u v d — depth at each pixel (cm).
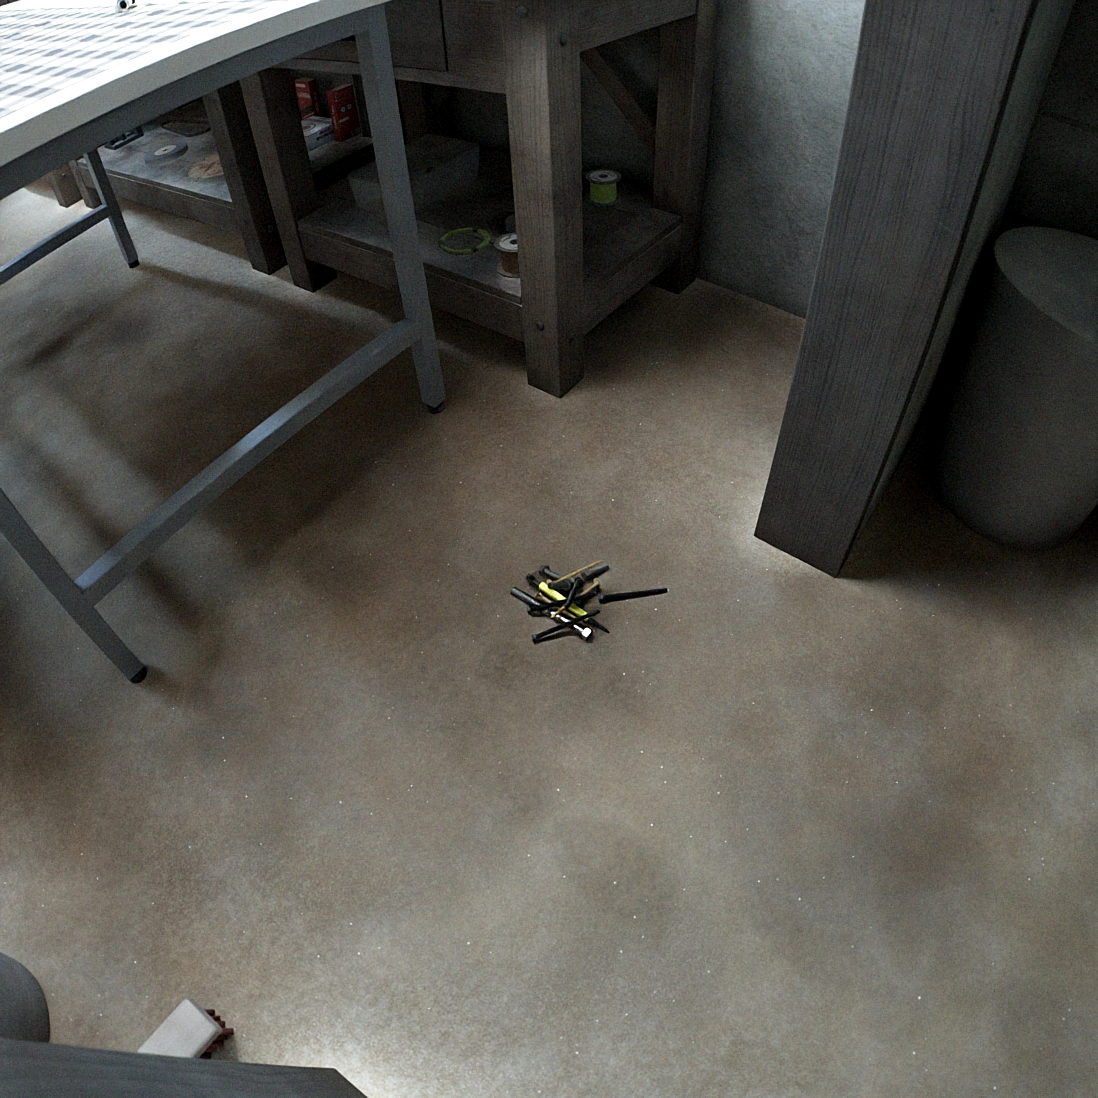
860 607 111.6
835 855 88.6
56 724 101.8
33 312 179.8
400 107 183.1
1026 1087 68.2
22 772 96.6
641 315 159.1
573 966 81.9
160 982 79.2
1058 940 78.4
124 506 129.9
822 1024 75.7
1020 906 81.8
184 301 173.6
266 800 95.2
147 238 200.1
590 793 95.5
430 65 103.5
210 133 202.8
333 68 115.3
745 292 163.0
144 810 93.8
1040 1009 73.5
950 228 67.9
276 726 102.1
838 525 107.1
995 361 99.4
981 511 115.7
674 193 145.5
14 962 75.6
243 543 123.1
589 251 139.4
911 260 73.3
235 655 109.5
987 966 77.7
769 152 135.1
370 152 183.2
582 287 129.4
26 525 78.8
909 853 87.9
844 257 78.3
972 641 106.8
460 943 83.8
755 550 118.9
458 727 101.8
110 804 94.1
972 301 125.4
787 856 89.0
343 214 155.1
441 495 128.2
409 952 83.1
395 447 135.9
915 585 113.7
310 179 152.1
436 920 85.6
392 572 118.4
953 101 58.6
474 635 110.9
